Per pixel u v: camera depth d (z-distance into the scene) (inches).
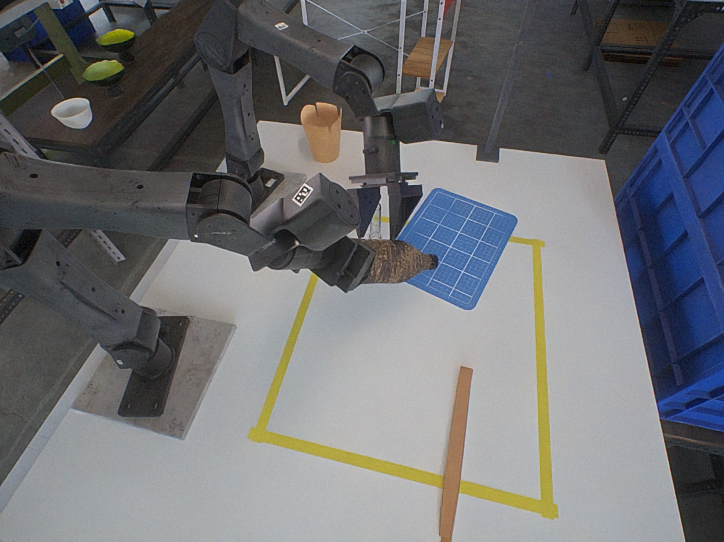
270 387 27.08
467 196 37.68
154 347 23.94
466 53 114.77
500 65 109.94
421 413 25.70
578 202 36.70
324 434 25.13
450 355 28.05
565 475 23.28
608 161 84.01
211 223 15.23
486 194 37.76
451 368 27.47
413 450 24.38
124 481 23.89
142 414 25.35
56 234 76.64
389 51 117.13
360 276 21.60
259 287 32.15
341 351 28.52
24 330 63.95
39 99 107.40
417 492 23.01
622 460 23.65
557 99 98.82
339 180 39.69
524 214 36.02
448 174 39.67
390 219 24.95
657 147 37.01
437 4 136.60
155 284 32.69
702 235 29.01
